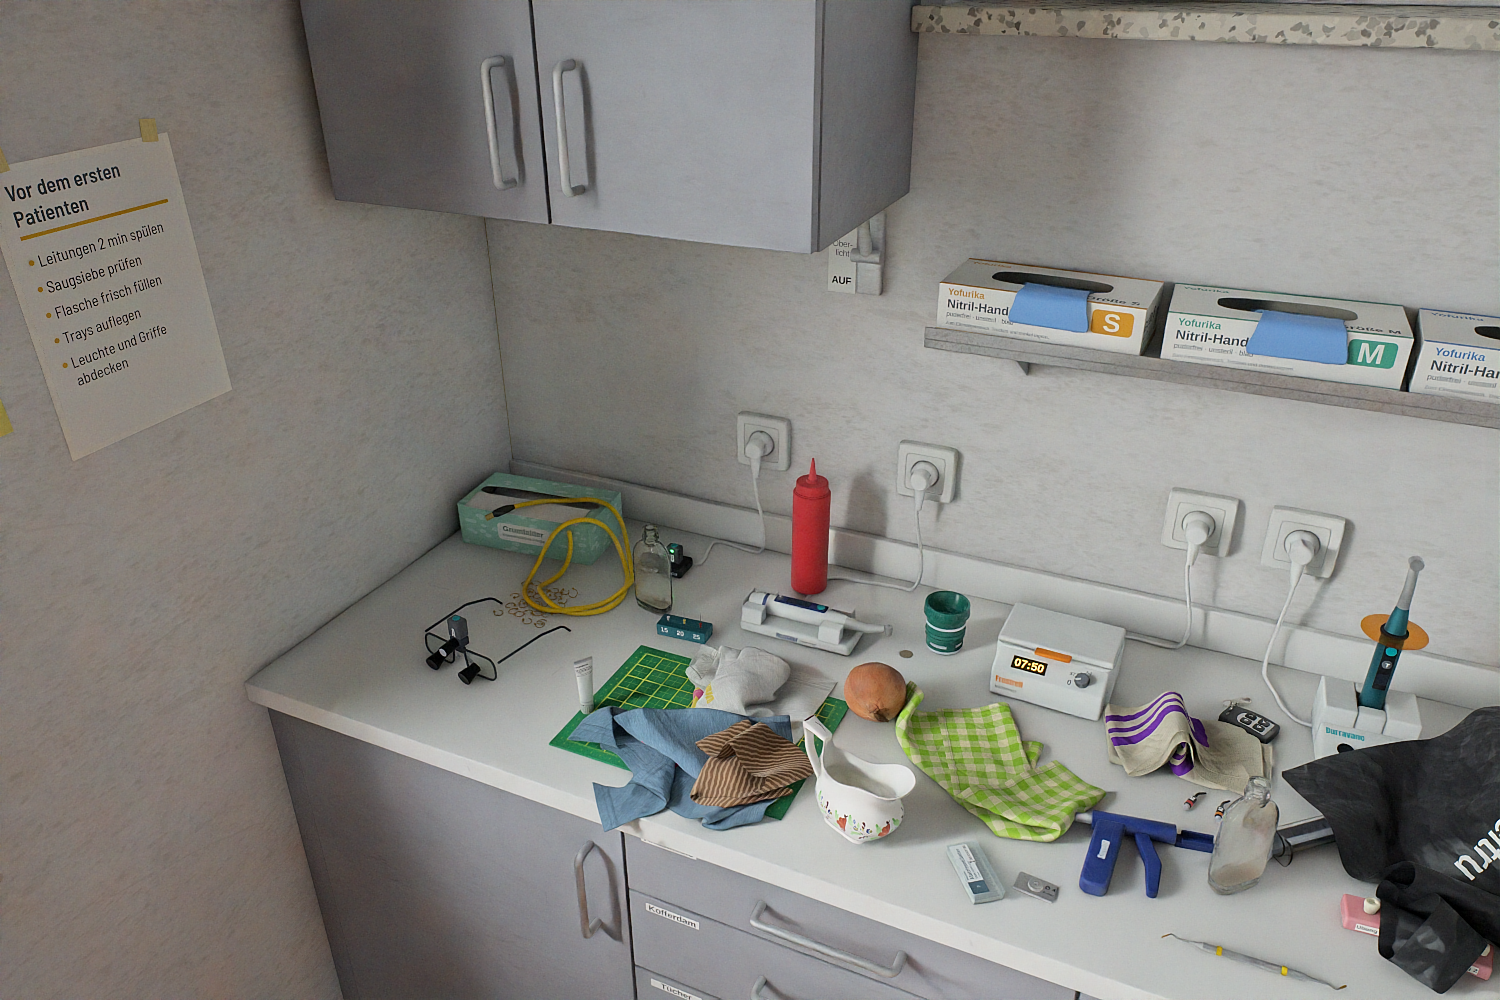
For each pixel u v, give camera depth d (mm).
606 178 1192
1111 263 1326
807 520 1533
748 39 1061
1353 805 1165
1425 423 1255
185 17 1174
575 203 1222
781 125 1084
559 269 1671
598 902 1335
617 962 1372
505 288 1730
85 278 1127
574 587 1619
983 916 1080
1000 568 1550
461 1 1175
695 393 1662
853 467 1600
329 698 1391
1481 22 1049
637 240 1591
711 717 1307
